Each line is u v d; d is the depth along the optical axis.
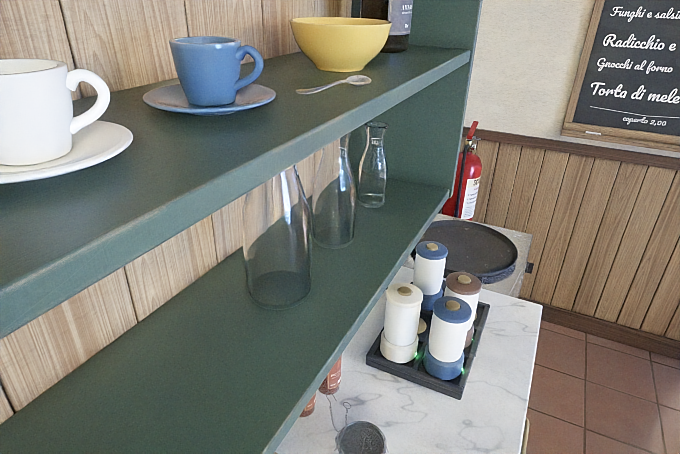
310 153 0.376
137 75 0.502
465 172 1.959
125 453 0.426
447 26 0.859
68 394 0.484
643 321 2.314
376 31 0.571
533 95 2.105
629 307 2.315
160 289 0.612
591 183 2.151
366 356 0.980
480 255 1.520
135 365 0.522
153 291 0.601
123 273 0.548
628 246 2.195
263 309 0.616
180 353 0.540
